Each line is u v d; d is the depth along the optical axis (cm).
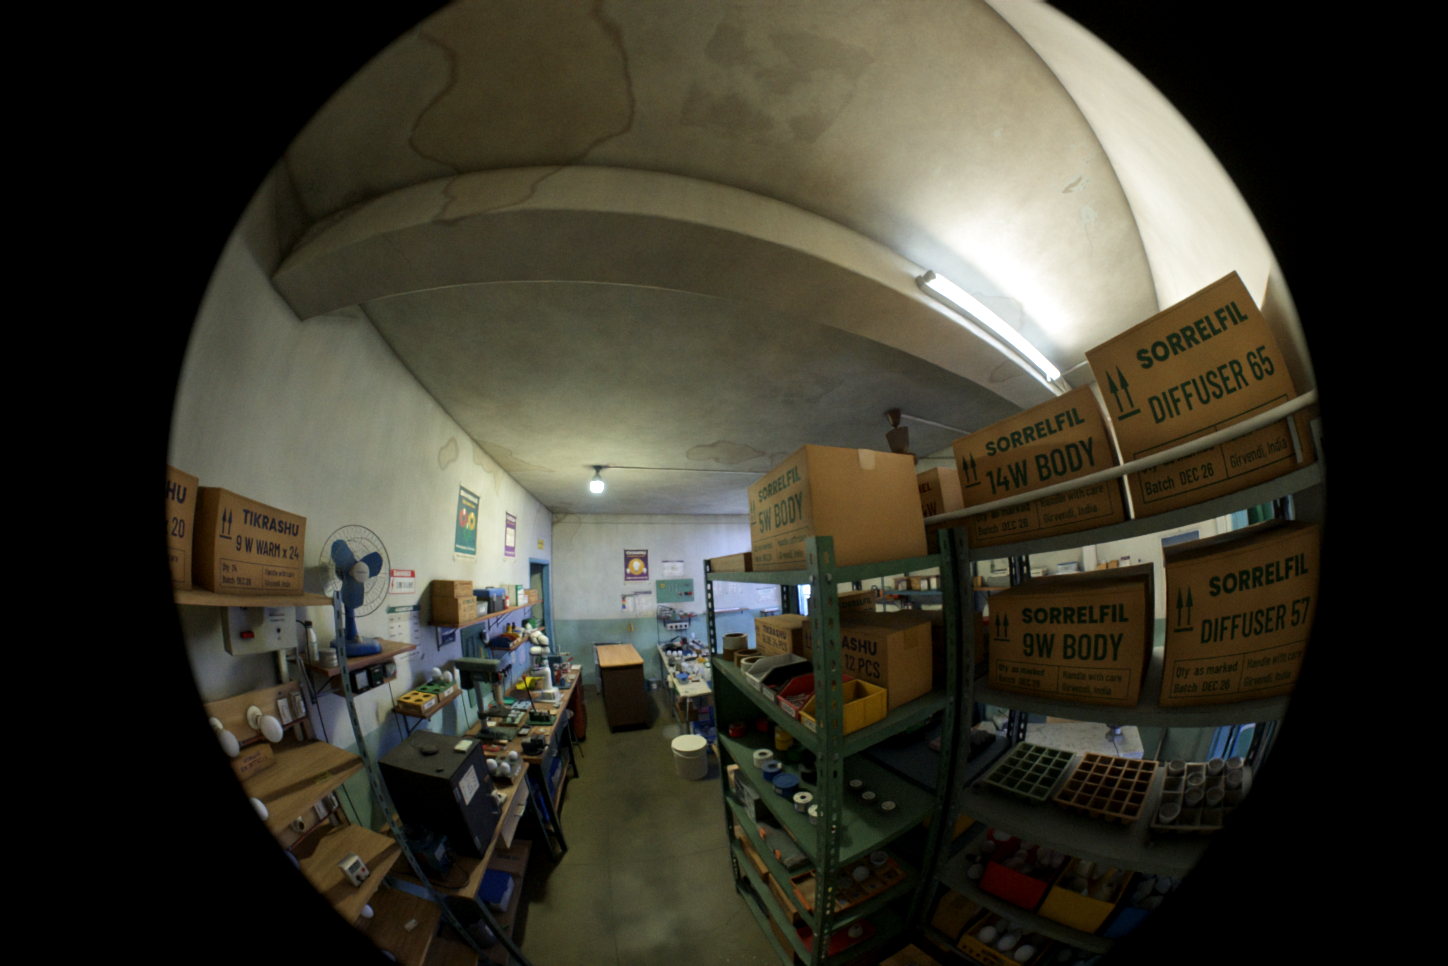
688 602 517.8
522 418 175.7
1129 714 23.9
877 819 55.9
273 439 27.1
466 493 184.6
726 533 567.3
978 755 70.2
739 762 94.9
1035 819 34.4
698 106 38.9
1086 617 39.4
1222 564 13.8
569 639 436.9
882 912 51.1
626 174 52.4
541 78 21.1
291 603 22.1
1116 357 32.4
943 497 80.1
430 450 134.1
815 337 133.2
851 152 51.1
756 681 85.1
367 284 36.3
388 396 89.4
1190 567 20.2
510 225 43.8
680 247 61.6
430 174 30.5
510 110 25.9
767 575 77.3
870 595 143.0
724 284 74.9
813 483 65.6
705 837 146.9
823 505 65.3
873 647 68.9
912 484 75.3
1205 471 17.8
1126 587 32.3
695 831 152.9
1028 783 45.9
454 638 149.4
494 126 28.0
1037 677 47.1
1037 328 108.2
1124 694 27.1
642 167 53.8
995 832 54.3
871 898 45.2
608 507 458.3
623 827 149.1
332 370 50.1
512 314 94.9
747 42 22.6
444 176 33.7
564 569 458.8
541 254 54.5
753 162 55.9
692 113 40.6
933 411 207.4
